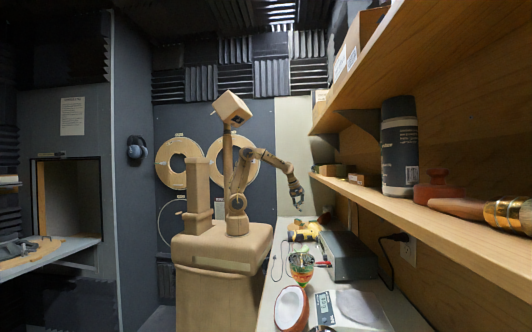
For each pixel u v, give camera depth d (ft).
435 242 0.588
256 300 2.478
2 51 3.785
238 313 2.325
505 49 0.904
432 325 1.478
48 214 4.482
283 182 4.706
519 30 0.841
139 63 4.581
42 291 3.920
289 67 4.726
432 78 1.404
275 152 4.724
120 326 3.821
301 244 3.059
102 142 3.830
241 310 2.326
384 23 0.858
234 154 4.832
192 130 4.948
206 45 4.804
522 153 0.852
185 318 2.528
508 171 0.913
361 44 1.281
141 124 4.642
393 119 1.171
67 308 3.811
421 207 0.910
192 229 2.693
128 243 4.145
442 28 0.852
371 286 1.948
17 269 2.632
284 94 4.680
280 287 1.990
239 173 2.638
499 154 0.953
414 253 1.617
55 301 3.844
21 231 4.069
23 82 3.969
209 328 2.381
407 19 0.799
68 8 3.659
